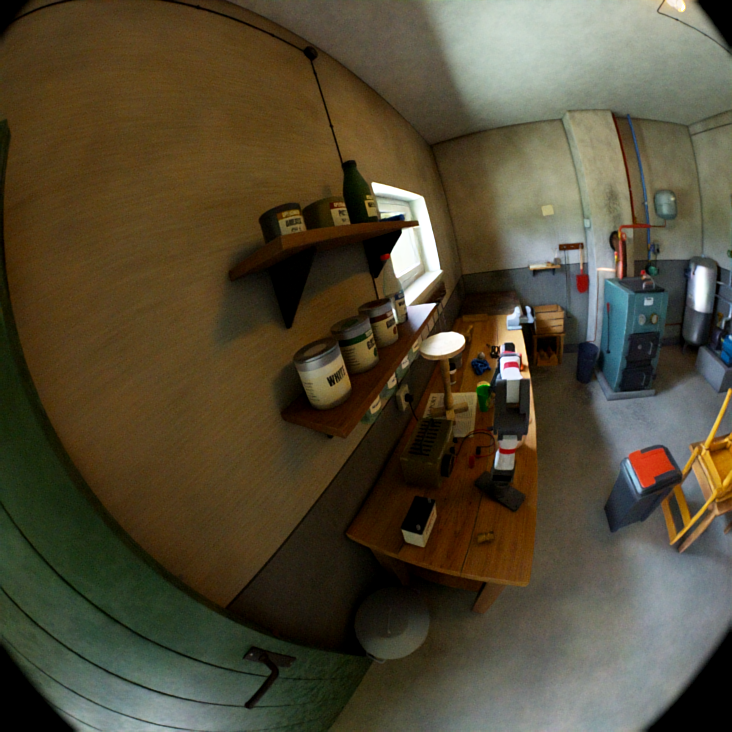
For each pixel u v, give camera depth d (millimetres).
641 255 1253
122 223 227
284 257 432
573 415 1520
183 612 146
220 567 317
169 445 300
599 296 1665
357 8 423
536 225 2032
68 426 142
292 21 427
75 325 168
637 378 1100
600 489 845
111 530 116
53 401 124
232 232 432
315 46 611
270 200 515
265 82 443
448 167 2322
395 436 1024
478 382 1226
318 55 633
